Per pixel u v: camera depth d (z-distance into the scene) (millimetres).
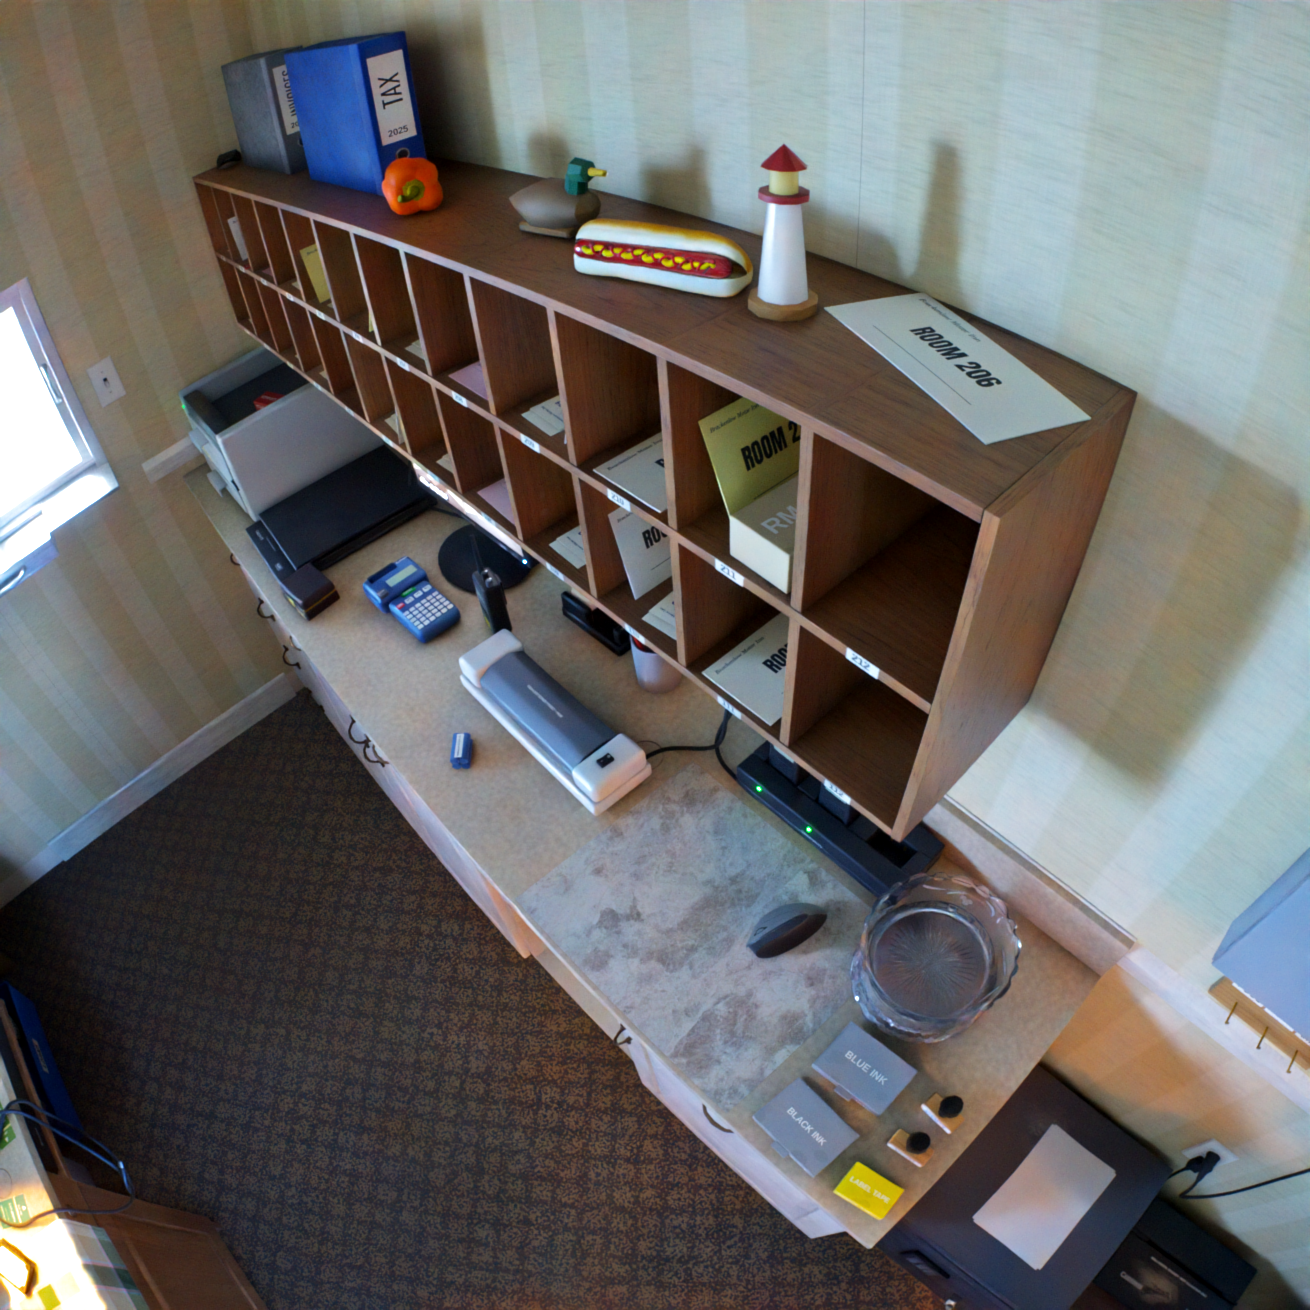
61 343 1486
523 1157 1654
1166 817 792
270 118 1145
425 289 928
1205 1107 958
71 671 1939
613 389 832
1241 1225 1005
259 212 1206
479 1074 1791
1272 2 297
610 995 1042
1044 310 606
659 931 1099
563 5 756
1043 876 1001
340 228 1069
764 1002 1023
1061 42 439
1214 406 530
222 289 1721
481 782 1274
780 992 1031
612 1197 1586
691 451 732
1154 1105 1065
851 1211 829
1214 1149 976
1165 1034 964
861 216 687
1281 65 325
